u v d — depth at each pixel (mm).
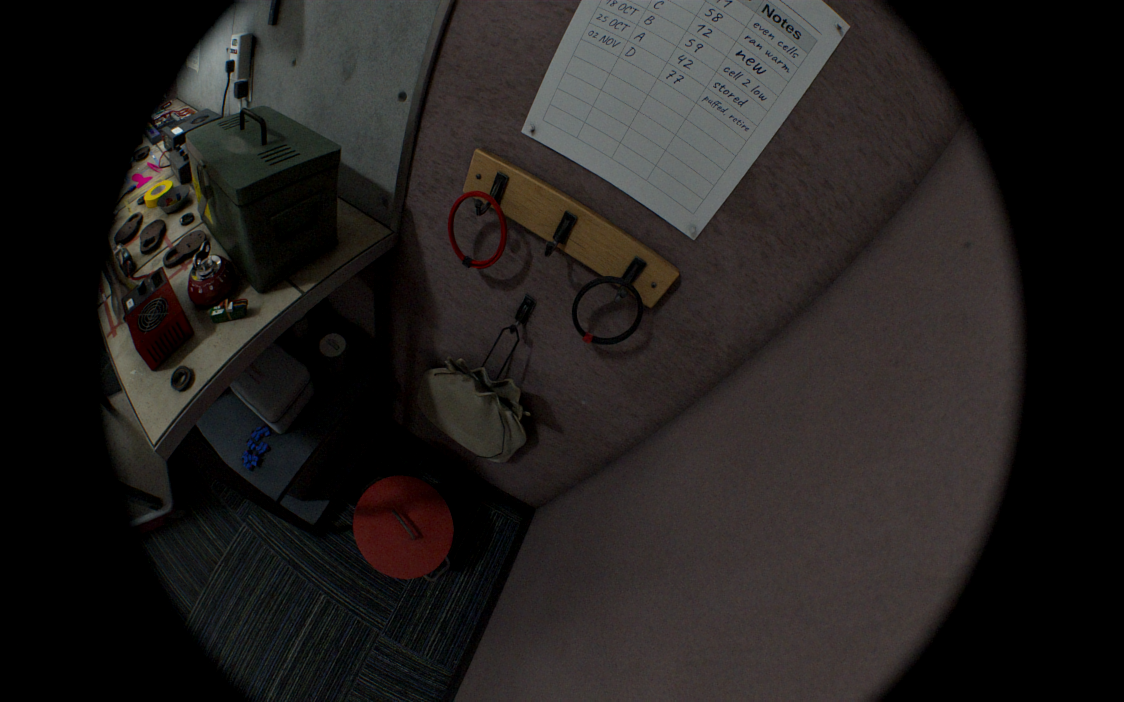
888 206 255
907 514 136
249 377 519
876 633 102
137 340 168
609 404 646
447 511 868
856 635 115
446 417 764
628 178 375
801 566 204
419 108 382
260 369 543
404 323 713
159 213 280
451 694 626
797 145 273
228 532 622
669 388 568
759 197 330
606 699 274
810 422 292
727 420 447
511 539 1123
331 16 285
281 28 295
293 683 449
